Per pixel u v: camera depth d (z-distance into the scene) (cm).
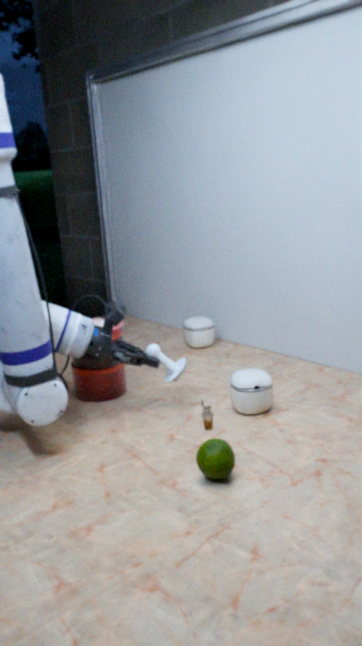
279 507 90.1
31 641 66.7
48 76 240.7
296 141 144.2
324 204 142.0
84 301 259.4
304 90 139.1
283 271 157.0
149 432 119.4
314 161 141.4
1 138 92.1
